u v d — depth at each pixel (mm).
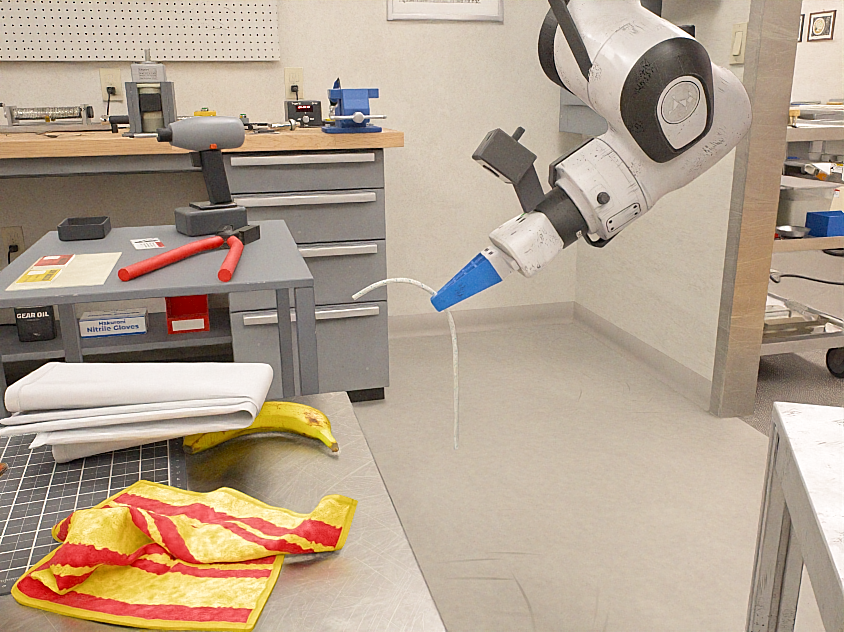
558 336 3278
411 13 2932
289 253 1115
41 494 669
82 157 2139
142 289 920
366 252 2377
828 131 2386
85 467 716
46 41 2637
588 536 1812
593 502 1960
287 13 2828
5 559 576
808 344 2592
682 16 2485
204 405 708
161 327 2765
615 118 663
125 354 3012
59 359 2954
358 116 2162
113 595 533
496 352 3087
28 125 2620
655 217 2739
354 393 2597
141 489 670
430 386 2739
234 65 2831
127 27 2687
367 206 2374
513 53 3079
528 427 2399
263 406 784
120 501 651
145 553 560
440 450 2252
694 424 2408
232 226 1225
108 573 554
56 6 2616
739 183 2258
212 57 2782
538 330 3363
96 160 2150
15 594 533
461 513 1916
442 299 751
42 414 707
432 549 1767
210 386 723
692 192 2509
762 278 2338
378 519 629
